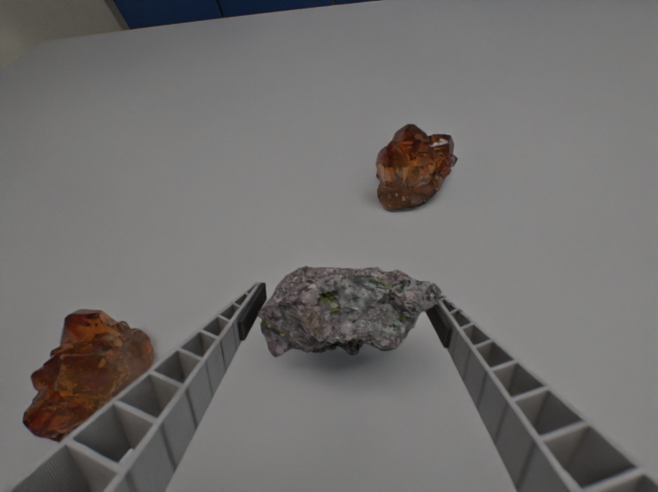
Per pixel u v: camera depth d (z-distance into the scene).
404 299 0.100
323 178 0.264
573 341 0.162
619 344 0.158
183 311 0.204
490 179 0.238
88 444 0.056
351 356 0.173
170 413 0.060
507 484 0.132
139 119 0.372
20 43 0.986
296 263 0.215
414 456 0.142
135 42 0.549
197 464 0.151
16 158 0.357
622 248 0.190
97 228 0.264
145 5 0.695
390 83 0.344
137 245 0.246
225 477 0.146
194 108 0.369
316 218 0.238
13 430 0.172
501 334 0.169
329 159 0.278
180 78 0.427
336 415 0.156
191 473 0.149
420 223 0.222
